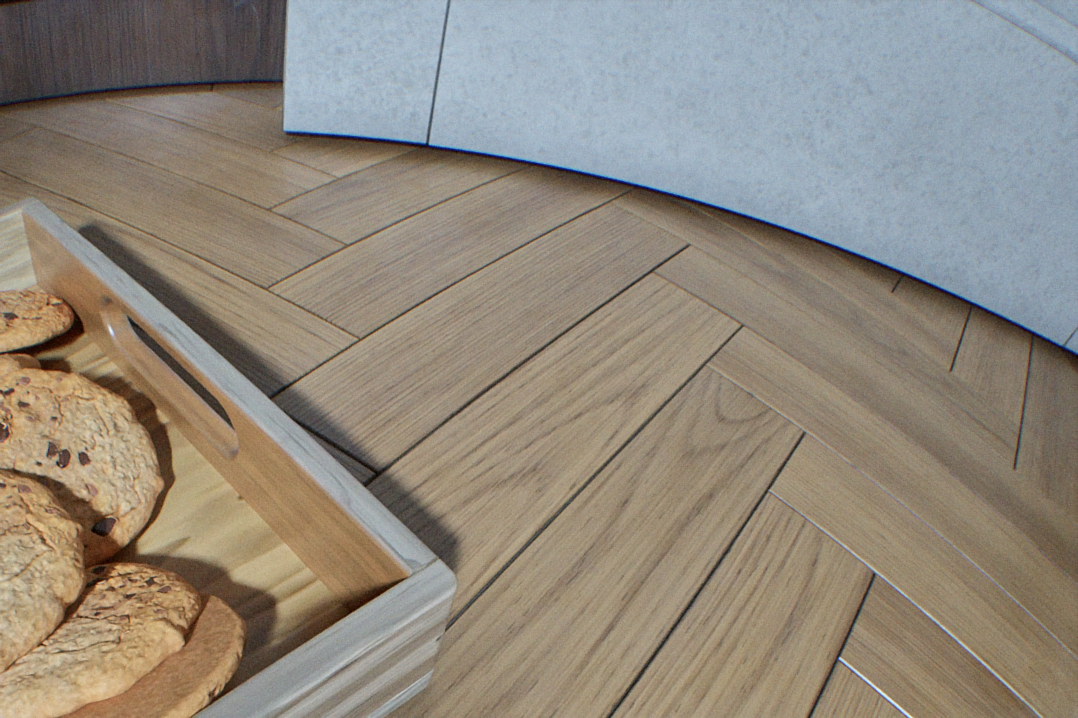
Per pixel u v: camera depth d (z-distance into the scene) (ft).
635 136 1.540
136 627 0.767
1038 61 1.063
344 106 1.539
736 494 1.197
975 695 1.080
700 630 1.060
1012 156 1.304
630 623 1.052
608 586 1.076
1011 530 1.293
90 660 0.733
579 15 1.280
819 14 1.153
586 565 1.088
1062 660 1.152
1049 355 1.754
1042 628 1.179
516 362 1.277
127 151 1.569
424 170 1.605
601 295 1.418
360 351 1.247
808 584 1.129
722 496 1.190
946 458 1.359
